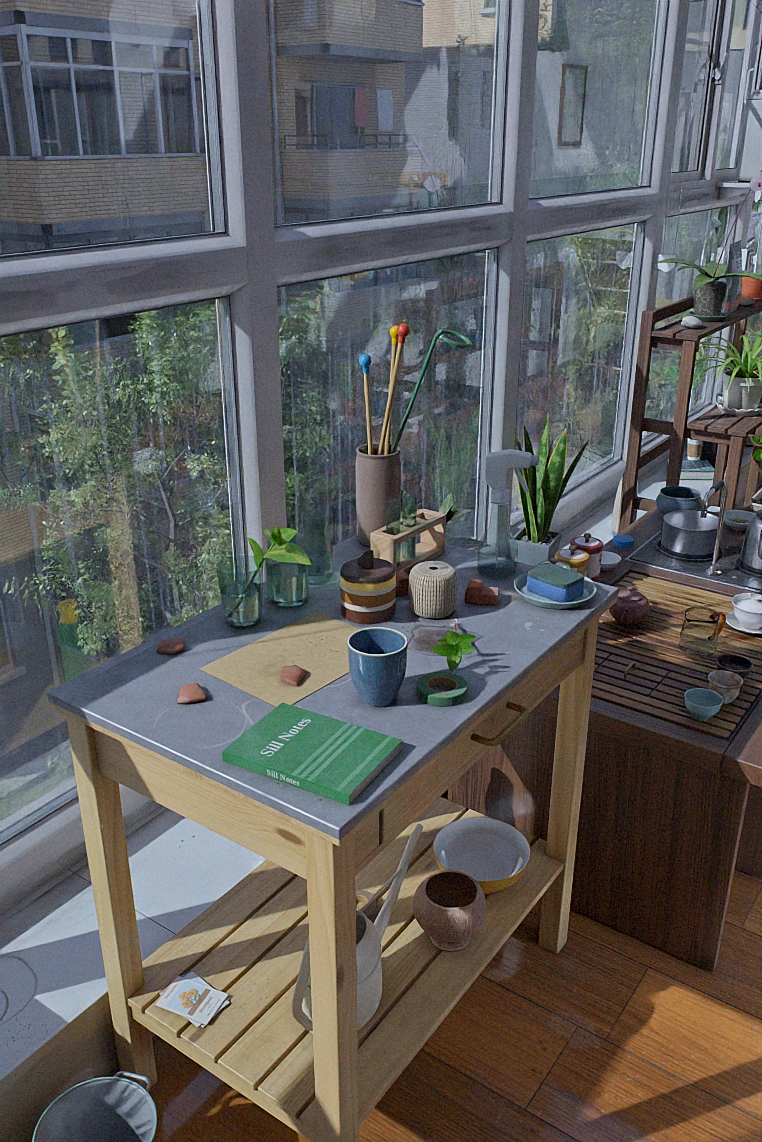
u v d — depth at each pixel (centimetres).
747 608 205.2
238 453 200.9
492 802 202.8
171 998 151.7
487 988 182.0
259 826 118.4
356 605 148.7
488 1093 162.1
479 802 204.9
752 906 201.2
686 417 275.4
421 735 122.0
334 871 111.5
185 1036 146.1
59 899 178.0
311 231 200.8
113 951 149.1
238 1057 142.8
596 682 188.9
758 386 277.8
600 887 193.6
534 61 253.5
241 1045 144.7
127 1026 154.8
